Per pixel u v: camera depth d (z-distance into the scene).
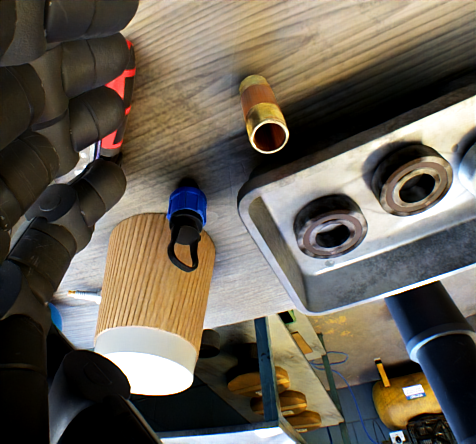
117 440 0.081
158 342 0.184
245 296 0.320
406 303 0.635
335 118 0.221
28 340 0.088
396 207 0.231
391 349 2.024
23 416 0.070
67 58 0.102
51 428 0.088
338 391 2.323
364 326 1.885
